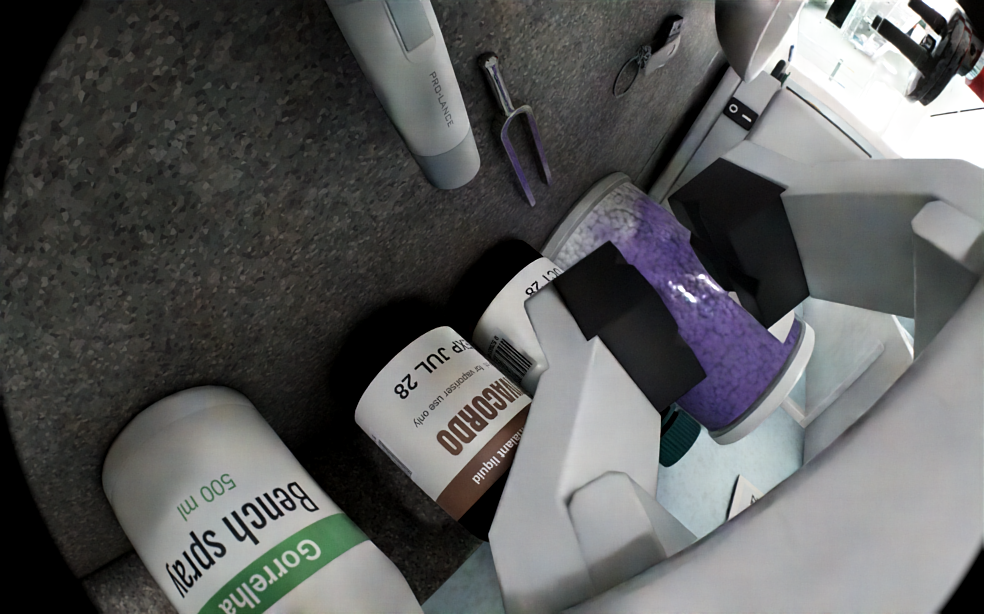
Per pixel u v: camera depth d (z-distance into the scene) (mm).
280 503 108
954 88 3319
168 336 101
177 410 108
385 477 230
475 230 220
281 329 146
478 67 135
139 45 50
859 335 536
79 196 57
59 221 55
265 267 120
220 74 70
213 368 125
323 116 102
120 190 65
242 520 96
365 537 126
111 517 109
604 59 196
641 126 312
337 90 99
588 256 63
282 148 98
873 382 417
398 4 68
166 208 79
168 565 83
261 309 130
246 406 133
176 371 111
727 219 51
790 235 51
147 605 113
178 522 88
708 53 316
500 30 129
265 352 145
